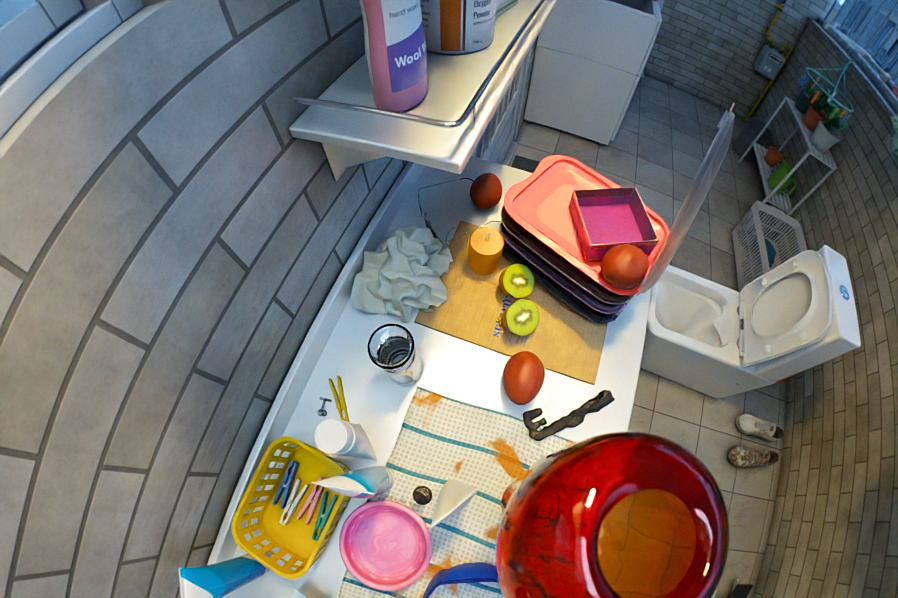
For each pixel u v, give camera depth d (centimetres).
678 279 118.5
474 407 50.5
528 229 49.1
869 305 91.6
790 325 84.8
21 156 9.3
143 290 21.7
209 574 27.4
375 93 30.2
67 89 10.5
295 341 47.7
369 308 56.0
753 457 116.4
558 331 55.3
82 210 14.7
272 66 25.9
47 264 13.1
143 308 22.1
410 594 39.5
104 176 15.5
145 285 21.7
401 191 62.9
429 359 53.7
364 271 55.8
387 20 23.3
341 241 51.5
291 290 43.0
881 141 85.2
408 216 64.6
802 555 82.5
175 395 27.5
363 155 39.1
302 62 29.1
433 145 30.0
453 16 32.2
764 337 92.7
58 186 12.4
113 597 18.7
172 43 15.9
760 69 176.2
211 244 27.7
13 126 9.5
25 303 11.9
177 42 16.2
